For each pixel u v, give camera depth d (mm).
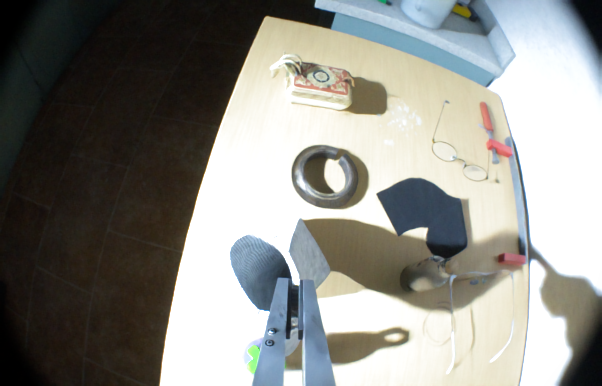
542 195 437
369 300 364
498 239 433
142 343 978
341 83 432
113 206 1171
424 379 328
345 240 390
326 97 425
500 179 485
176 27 1659
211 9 1775
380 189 428
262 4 1866
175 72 1506
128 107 1374
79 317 945
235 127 428
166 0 1779
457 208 422
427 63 572
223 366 304
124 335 972
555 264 366
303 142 436
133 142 1305
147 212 1194
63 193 1135
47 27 1013
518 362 349
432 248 404
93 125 1300
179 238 1180
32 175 1122
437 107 520
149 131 1342
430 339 353
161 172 1274
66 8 1108
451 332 360
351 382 318
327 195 390
